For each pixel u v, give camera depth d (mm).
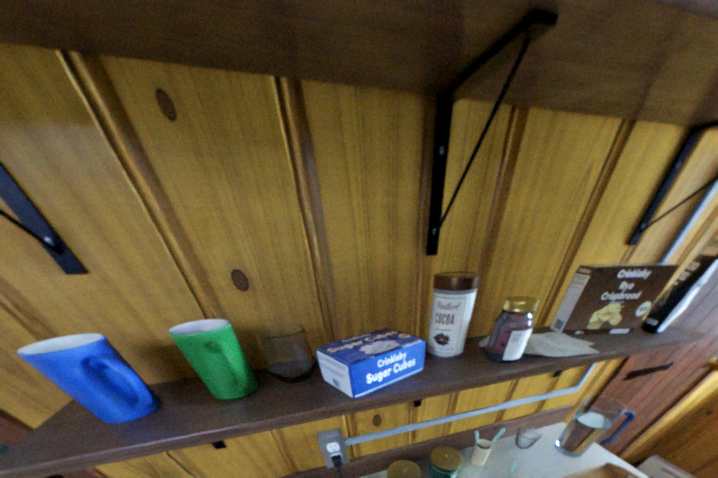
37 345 265
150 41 196
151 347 368
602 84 272
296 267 357
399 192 337
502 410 801
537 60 231
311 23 184
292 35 194
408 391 360
